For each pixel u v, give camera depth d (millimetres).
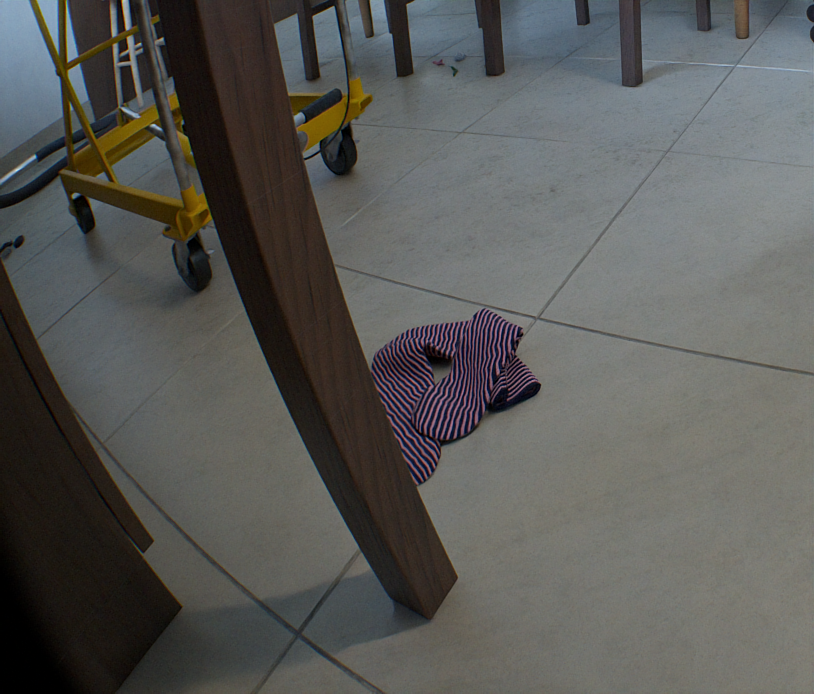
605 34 1835
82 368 703
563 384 694
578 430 637
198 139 285
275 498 552
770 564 493
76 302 854
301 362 334
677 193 1030
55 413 323
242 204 290
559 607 470
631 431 632
